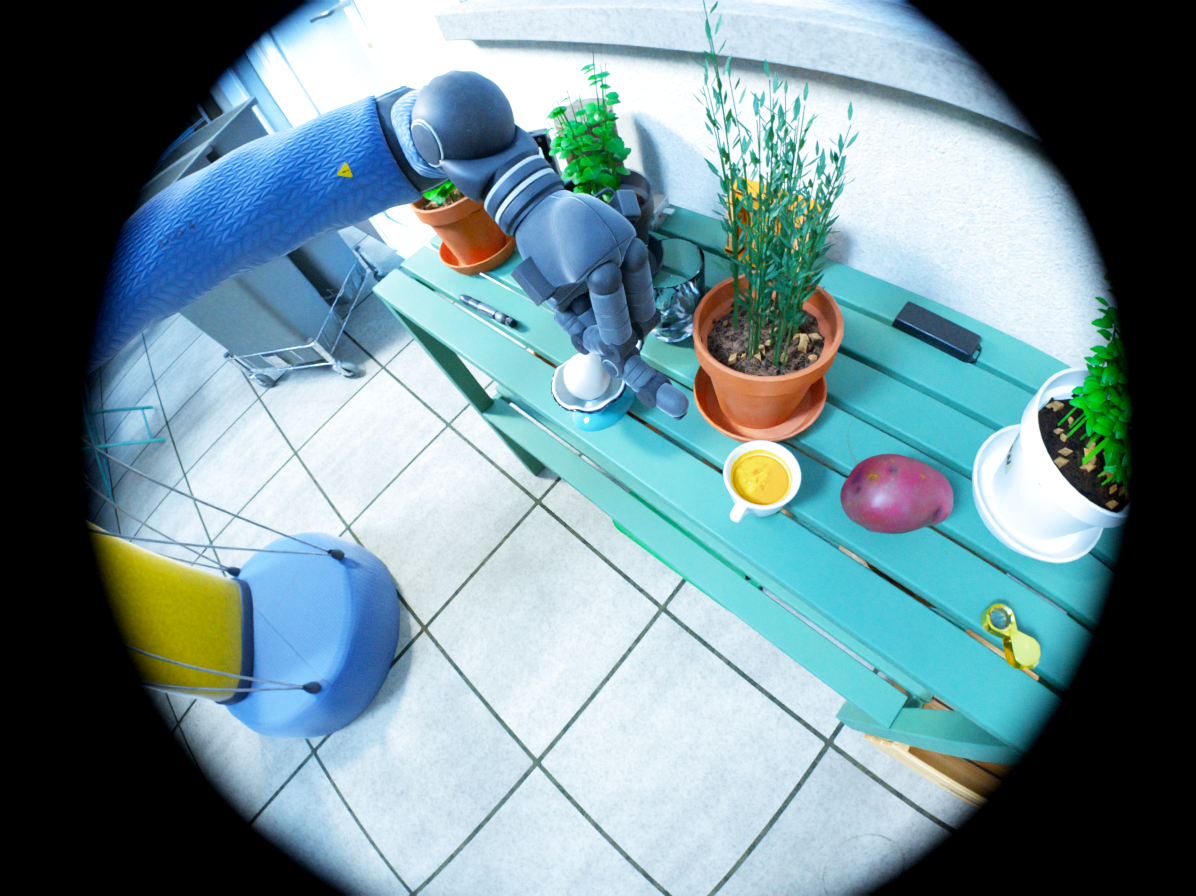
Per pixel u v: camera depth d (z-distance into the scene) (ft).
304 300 4.971
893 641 1.148
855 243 1.754
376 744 3.473
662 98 1.828
